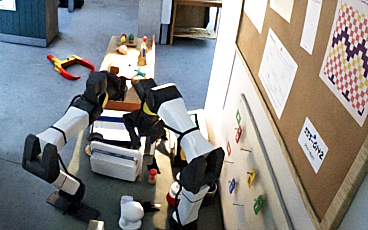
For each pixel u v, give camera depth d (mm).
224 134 1163
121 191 1063
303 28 607
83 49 4263
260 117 812
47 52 4066
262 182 659
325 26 513
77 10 5760
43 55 3972
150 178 1129
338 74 443
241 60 1029
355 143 354
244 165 824
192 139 733
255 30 931
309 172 460
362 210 328
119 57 2169
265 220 576
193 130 752
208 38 4576
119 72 2072
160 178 1150
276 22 766
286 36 694
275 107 694
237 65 1125
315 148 461
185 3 4447
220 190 1052
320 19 536
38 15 4064
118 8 6050
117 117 1501
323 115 467
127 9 6033
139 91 928
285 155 571
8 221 1564
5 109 2772
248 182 714
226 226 868
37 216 1649
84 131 1408
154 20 4547
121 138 1377
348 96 399
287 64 666
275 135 651
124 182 1114
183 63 4094
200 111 1493
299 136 536
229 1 1348
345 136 383
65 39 4516
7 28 4135
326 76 482
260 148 732
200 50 4509
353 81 394
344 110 403
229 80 1208
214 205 999
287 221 488
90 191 1044
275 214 538
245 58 1003
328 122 444
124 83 1084
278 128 653
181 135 738
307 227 433
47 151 717
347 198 342
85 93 972
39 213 1678
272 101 720
